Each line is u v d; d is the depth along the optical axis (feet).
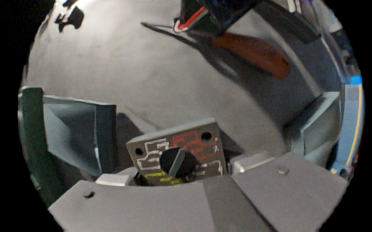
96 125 0.209
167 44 0.278
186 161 0.235
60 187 0.286
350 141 0.219
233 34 0.221
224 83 0.294
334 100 0.198
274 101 0.303
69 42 0.253
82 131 0.203
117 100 0.291
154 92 0.292
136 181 0.206
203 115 0.302
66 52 0.258
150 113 0.298
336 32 0.211
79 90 0.282
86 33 0.256
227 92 0.297
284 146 0.322
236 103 0.301
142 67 0.284
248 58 0.228
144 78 0.287
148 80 0.288
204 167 0.230
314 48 0.282
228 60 0.287
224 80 0.293
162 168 0.231
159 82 0.290
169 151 0.231
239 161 0.199
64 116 0.190
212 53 0.284
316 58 0.287
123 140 0.304
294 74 0.295
